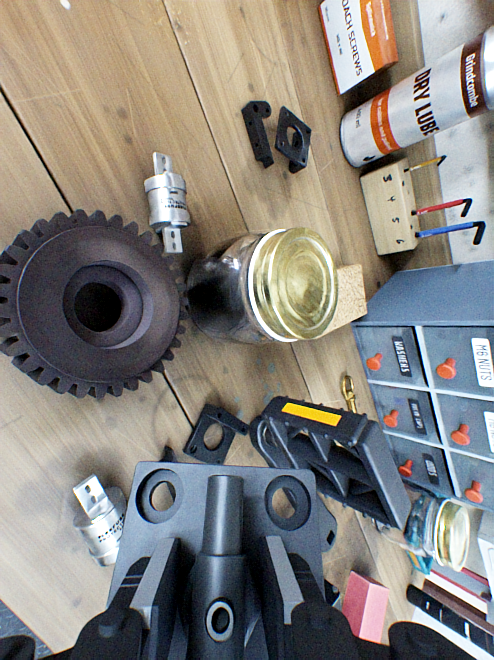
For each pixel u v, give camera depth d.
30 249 0.150
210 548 0.091
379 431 0.201
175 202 0.214
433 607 0.496
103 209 0.210
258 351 0.305
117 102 0.217
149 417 0.232
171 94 0.243
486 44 0.287
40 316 0.149
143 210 0.228
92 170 0.206
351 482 0.260
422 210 0.410
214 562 0.088
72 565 0.200
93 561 0.208
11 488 0.180
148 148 0.231
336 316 0.342
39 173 0.187
